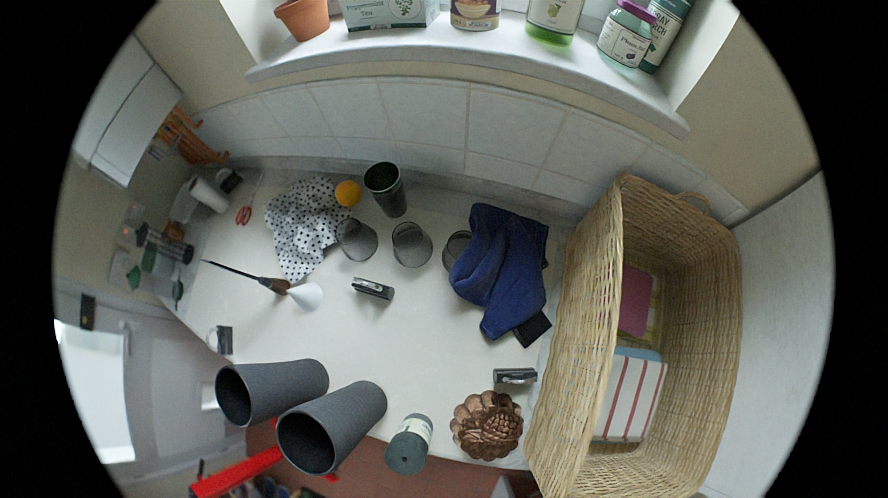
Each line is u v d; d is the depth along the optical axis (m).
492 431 0.380
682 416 0.307
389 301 0.524
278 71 0.274
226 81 0.294
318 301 0.521
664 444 0.320
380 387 0.479
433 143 0.450
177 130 0.373
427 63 0.280
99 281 0.271
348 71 0.306
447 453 0.437
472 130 0.391
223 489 0.428
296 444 0.259
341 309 0.524
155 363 0.573
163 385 0.602
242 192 0.632
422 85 0.315
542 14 0.185
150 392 0.503
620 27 0.156
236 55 0.234
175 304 0.550
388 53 0.248
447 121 0.384
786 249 0.129
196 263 0.582
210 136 0.487
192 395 0.799
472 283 0.442
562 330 0.433
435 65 0.281
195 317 0.532
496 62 0.236
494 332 0.474
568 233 0.547
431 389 0.475
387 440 0.451
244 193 0.629
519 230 0.497
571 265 0.470
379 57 0.256
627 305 0.462
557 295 0.513
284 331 0.515
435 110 0.364
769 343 0.149
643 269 0.511
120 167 0.180
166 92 0.227
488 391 0.463
